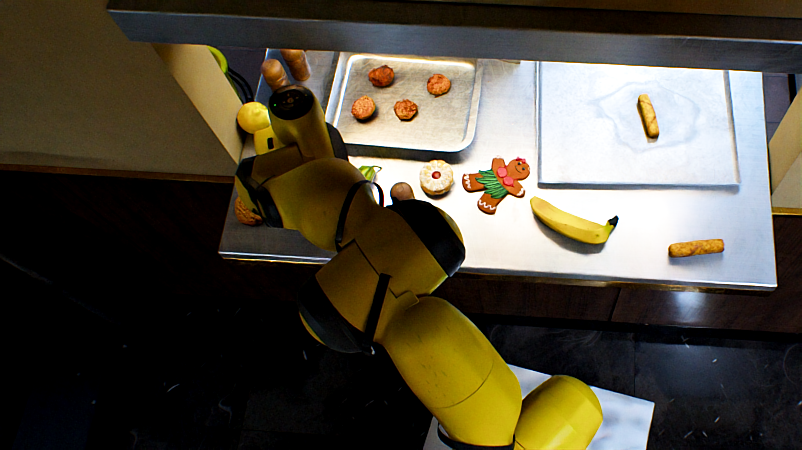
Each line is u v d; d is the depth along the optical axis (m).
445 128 1.593
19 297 1.963
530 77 1.643
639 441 1.368
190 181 1.624
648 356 2.389
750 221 1.499
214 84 1.445
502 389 0.916
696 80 1.628
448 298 2.237
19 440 2.168
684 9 1.048
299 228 0.943
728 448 2.274
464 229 1.502
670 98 1.611
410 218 0.898
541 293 2.137
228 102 1.512
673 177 1.536
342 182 0.921
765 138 1.573
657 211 1.511
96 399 2.211
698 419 2.309
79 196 1.745
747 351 2.391
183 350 2.421
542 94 1.620
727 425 2.301
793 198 1.537
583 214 1.511
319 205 0.906
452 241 0.901
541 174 1.543
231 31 1.100
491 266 1.469
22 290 1.971
